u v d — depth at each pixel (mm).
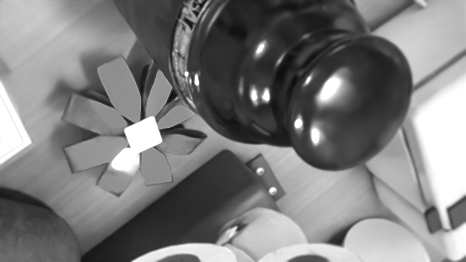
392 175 589
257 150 596
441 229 559
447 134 491
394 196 623
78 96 475
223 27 298
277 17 283
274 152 604
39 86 493
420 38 534
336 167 281
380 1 570
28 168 521
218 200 537
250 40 285
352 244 668
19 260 470
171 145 512
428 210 538
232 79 293
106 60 503
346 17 290
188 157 572
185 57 316
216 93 307
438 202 530
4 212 469
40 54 482
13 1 457
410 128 490
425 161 504
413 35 541
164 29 337
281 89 276
